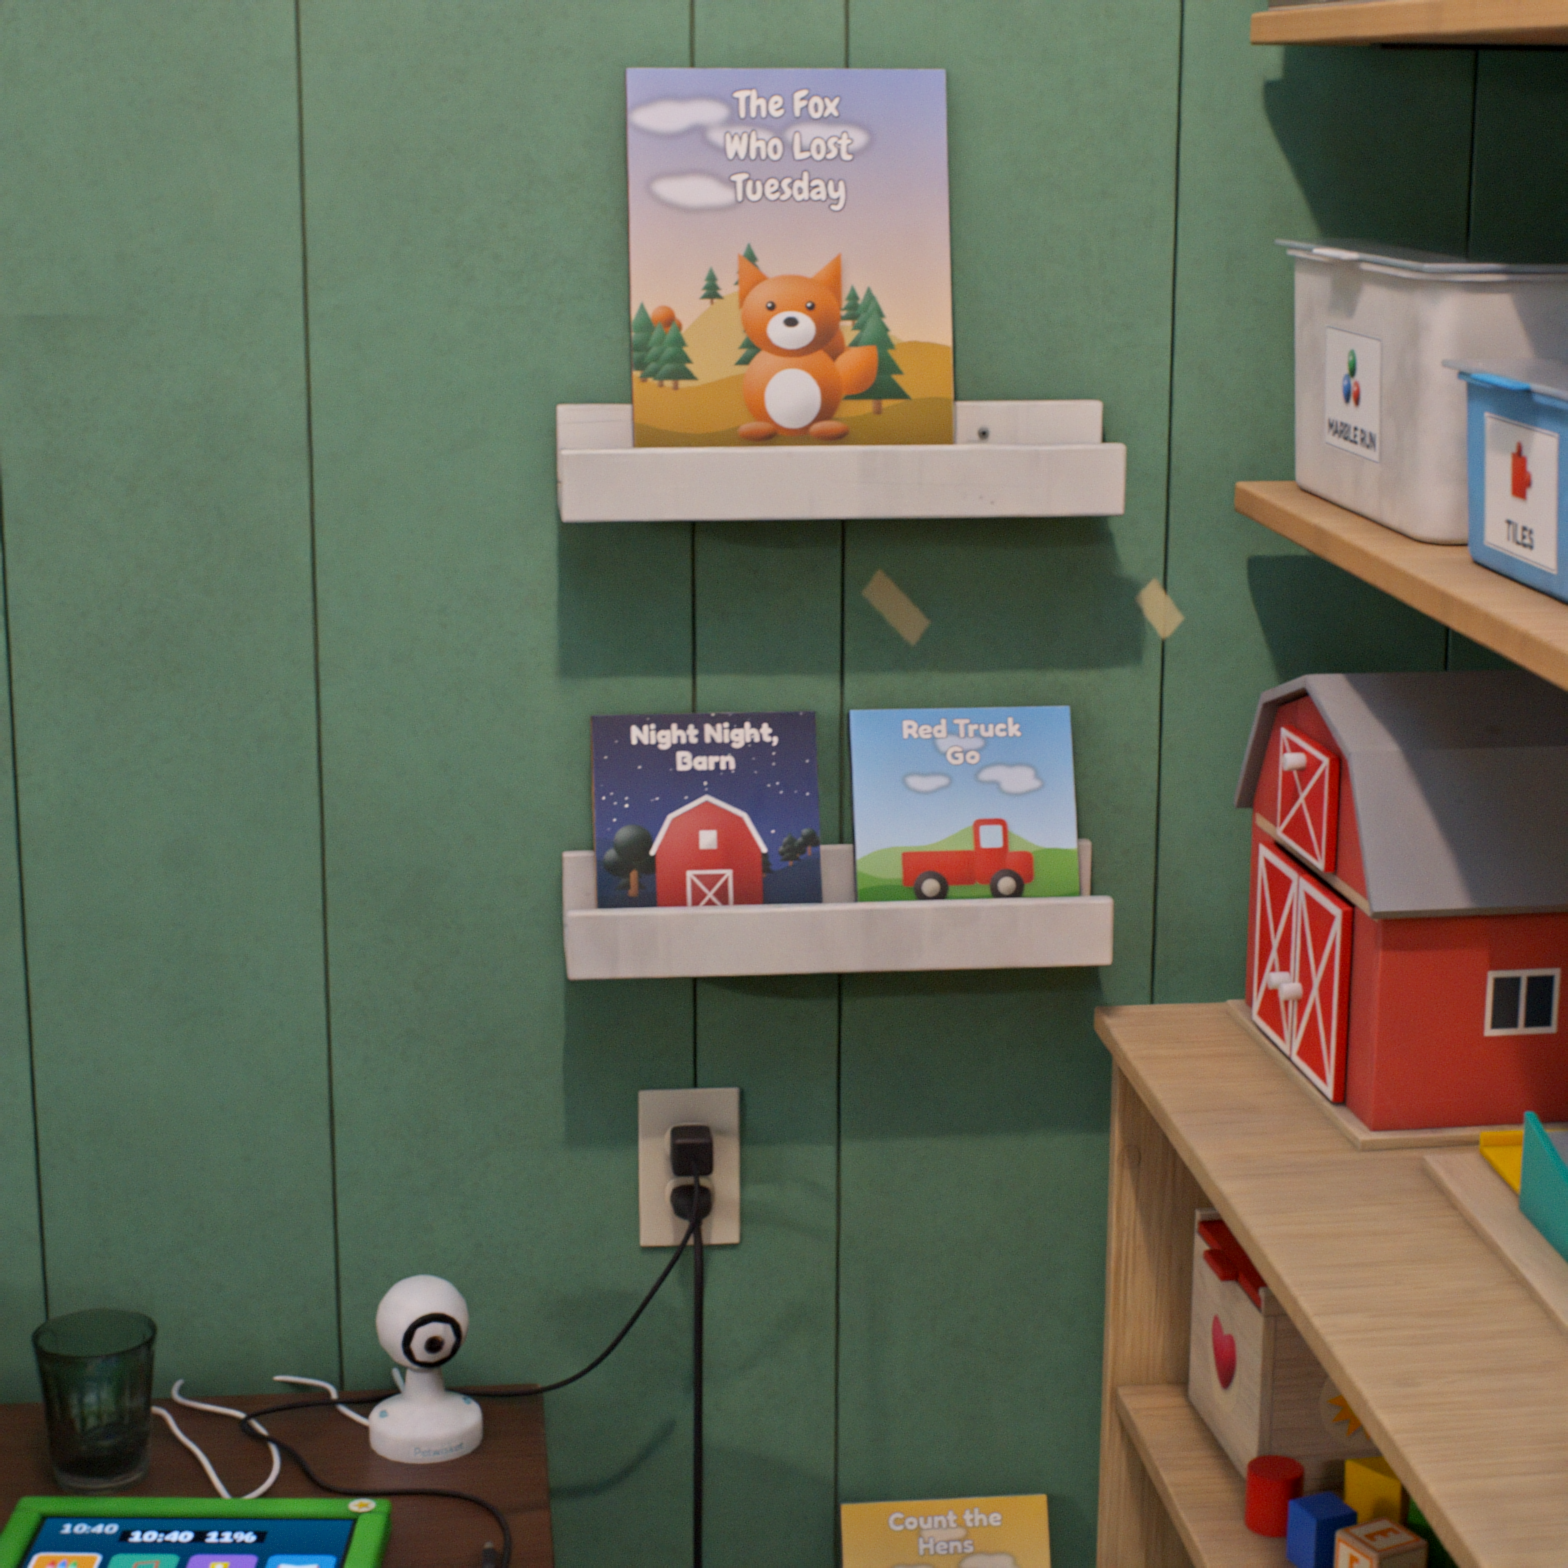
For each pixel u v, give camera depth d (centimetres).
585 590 198.4
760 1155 208.7
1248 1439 193.2
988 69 193.6
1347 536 172.8
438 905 202.2
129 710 197.0
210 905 200.5
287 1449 197.0
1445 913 174.1
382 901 201.7
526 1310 209.4
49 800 197.7
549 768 200.9
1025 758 201.4
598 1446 212.3
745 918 195.1
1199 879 207.6
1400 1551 176.6
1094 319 198.0
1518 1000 177.1
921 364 192.1
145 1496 191.5
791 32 191.7
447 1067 204.8
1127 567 202.1
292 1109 204.3
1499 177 198.8
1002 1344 213.9
